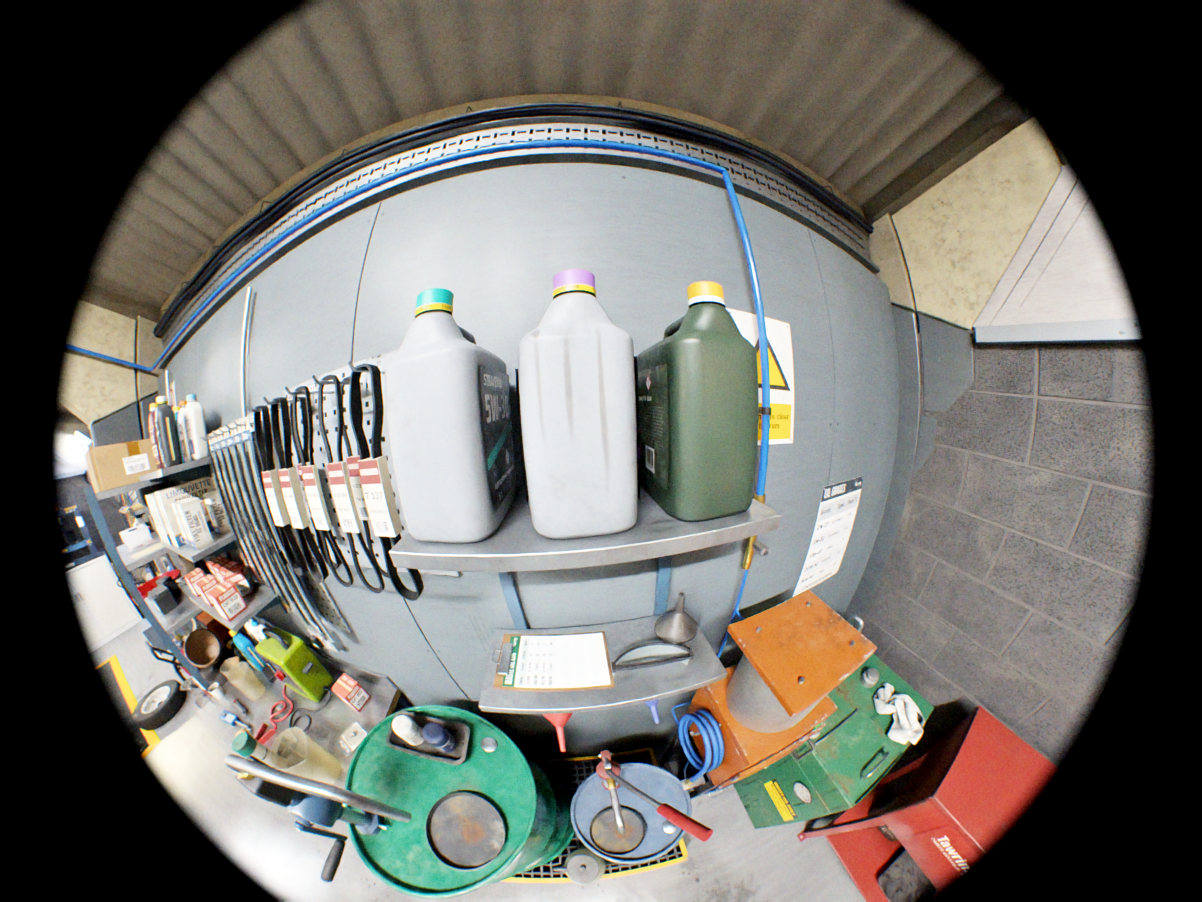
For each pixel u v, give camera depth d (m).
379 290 0.349
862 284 0.516
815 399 0.556
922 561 0.503
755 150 0.343
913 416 0.586
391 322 0.375
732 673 0.520
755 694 0.334
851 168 0.295
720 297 0.258
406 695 0.582
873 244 0.503
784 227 0.441
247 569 0.320
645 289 0.445
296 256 0.236
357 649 0.507
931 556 0.463
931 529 0.485
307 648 0.389
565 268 0.415
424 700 0.596
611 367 0.247
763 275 0.468
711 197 0.405
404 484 0.237
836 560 0.726
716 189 0.399
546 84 0.214
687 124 0.300
